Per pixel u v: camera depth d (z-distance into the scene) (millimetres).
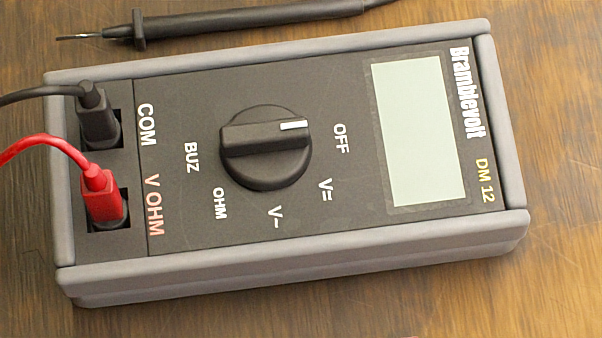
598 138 557
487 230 503
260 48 531
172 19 568
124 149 518
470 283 534
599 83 566
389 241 501
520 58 571
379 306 531
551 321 527
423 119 521
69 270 497
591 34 575
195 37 577
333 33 577
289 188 511
